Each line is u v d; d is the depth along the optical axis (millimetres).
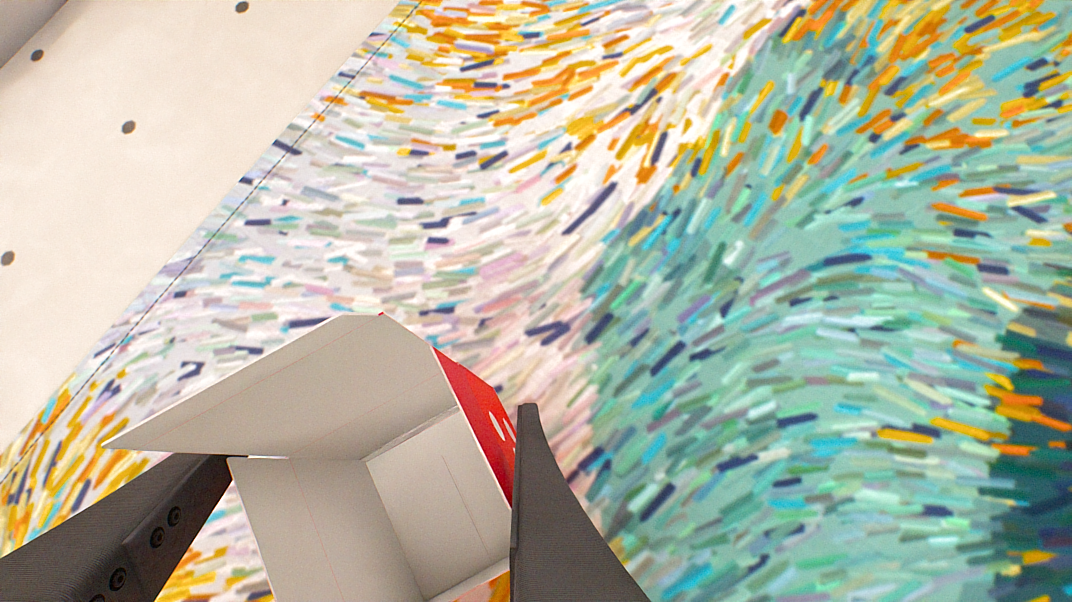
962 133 199
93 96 252
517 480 108
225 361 208
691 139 210
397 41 238
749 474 177
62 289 226
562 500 102
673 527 176
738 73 215
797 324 188
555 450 186
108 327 219
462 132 222
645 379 189
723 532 174
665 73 219
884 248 191
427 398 161
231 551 189
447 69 231
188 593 187
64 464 205
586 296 199
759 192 201
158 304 218
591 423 187
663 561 173
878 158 200
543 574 85
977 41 207
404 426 177
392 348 114
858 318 186
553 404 190
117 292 223
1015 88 201
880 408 178
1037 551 162
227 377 90
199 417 97
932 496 169
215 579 188
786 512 173
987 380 176
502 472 123
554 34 230
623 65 222
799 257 194
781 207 199
